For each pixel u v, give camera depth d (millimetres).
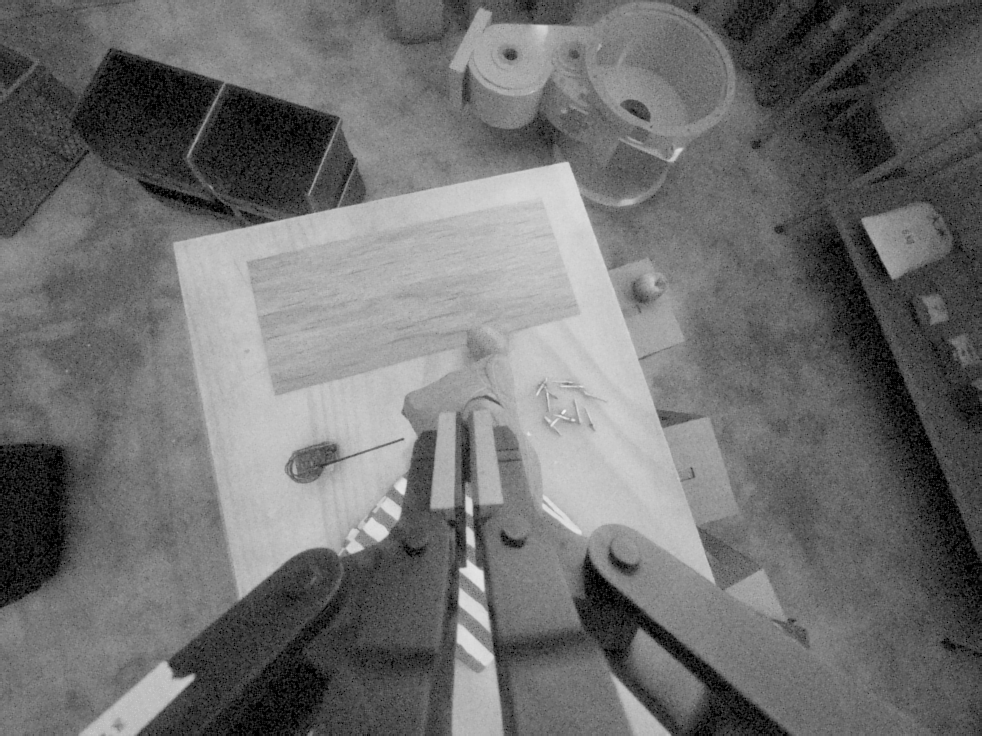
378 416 490
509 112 1124
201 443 1138
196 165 956
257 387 481
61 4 1326
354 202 1260
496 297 531
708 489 815
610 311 547
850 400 1386
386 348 504
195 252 501
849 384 1397
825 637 1234
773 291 1428
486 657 439
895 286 1210
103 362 1147
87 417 1117
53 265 1178
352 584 55
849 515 1312
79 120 939
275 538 454
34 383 1117
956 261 1253
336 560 54
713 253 1428
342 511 467
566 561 57
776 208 1492
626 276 879
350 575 56
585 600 52
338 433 482
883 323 1198
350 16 1438
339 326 502
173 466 1120
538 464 166
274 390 481
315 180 965
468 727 442
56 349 1139
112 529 1076
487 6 1377
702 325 1374
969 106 1224
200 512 1107
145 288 1195
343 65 1399
